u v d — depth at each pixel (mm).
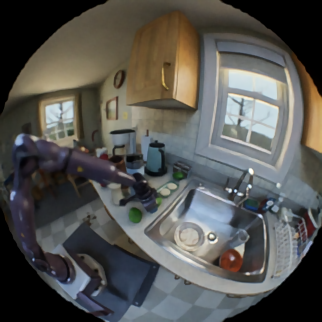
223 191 534
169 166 820
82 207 1102
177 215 501
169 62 259
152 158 629
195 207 604
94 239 313
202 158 648
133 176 269
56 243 370
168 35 182
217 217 507
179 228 462
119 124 1243
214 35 190
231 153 503
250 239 282
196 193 572
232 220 438
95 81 1178
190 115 597
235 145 530
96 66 696
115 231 926
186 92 382
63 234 556
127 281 164
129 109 997
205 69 388
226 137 554
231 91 414
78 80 867
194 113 574
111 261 237
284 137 257
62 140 1416
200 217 546
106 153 788
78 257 152
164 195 493
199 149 635
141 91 408
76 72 609
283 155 265
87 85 1228
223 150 533
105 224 979
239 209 403
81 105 1486
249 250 222
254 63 184
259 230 259
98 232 837
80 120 1541
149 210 327
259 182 410
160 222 349
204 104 503
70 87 967
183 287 359
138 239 270
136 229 308
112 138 697
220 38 188
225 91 440
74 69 513
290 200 222
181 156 758
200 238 397
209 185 594
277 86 177
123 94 987
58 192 1156
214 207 510
